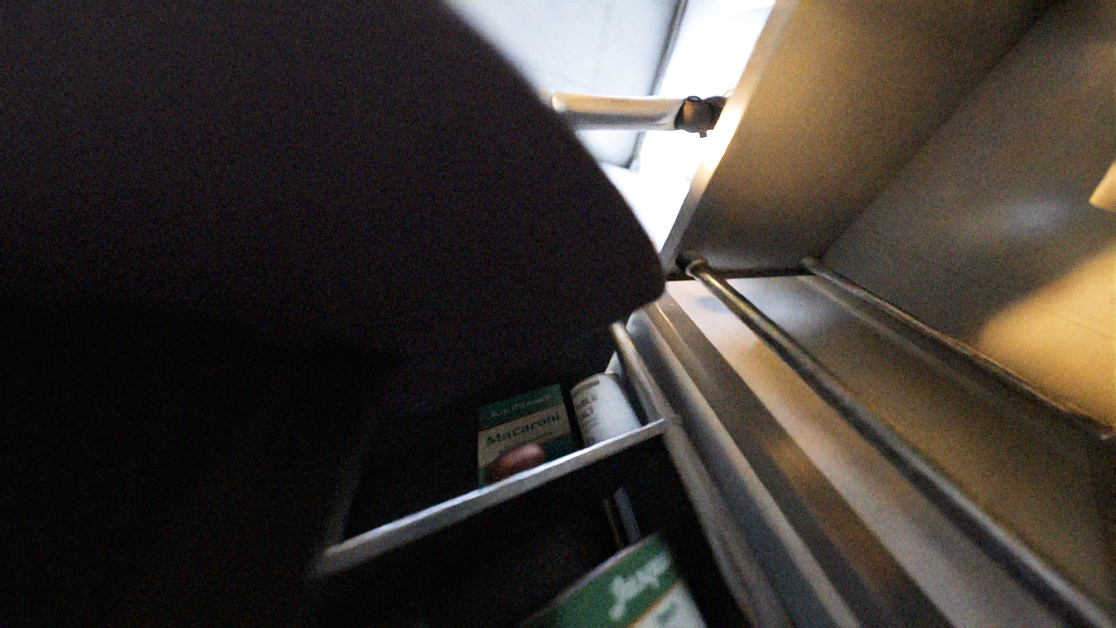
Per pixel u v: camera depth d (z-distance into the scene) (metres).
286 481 0.107
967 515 0.231
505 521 0.345
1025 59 0.553
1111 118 0.478
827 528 0.281
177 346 0.108
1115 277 0.479
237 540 0.090
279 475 0.106
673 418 0.409
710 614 0.434
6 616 0.062
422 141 0.107
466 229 0.137
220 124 0.084
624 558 0.273
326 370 0.142
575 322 0.229
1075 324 0.512
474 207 0.132
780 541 0.325
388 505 0.574
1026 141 0.554
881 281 0.763
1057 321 0.528
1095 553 0.349
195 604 0.079
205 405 0.104
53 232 0.084
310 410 0.127
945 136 0.651
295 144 0.093
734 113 0.370
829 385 0.325
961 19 0.447
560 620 0.238
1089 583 0.312
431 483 0.623
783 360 0.370
